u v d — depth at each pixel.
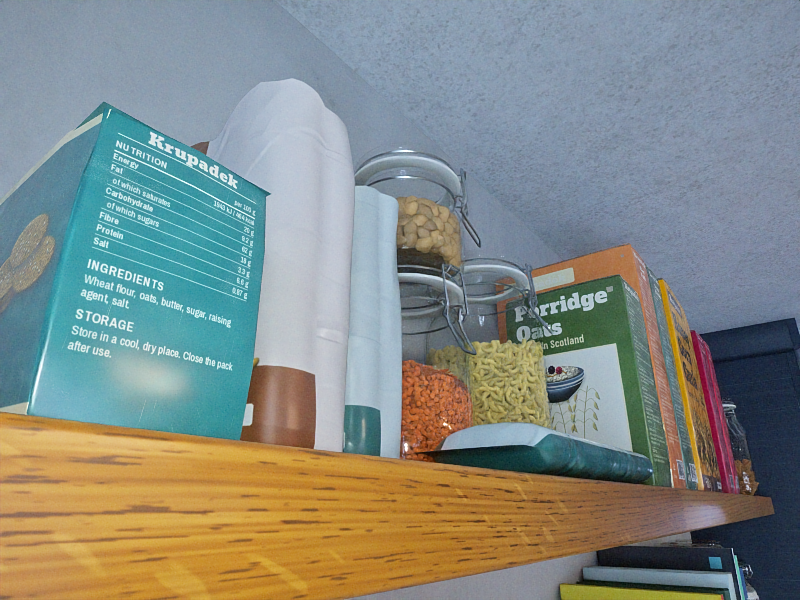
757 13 0.516
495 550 0.210
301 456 0.142
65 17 0.331
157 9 0.390
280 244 0.245
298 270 0.245
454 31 0.540
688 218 0.890
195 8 0.421
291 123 0.275
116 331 0.131
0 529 0.087
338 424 0.242
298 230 0.252
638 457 0.416
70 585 0.093
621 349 0.528
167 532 0.109
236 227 0.169
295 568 0.132
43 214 0.144
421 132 0.684
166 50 0.389
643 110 0.647
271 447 0.136
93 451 0.101
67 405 0.119
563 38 0.547
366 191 0.344
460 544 0.191
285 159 0.265
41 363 0.117
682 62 0.576
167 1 0.400
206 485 0.119
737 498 0.800
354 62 0.578
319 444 0.229
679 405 0.643
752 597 1.183
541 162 0.747
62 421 0.099
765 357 1.389
